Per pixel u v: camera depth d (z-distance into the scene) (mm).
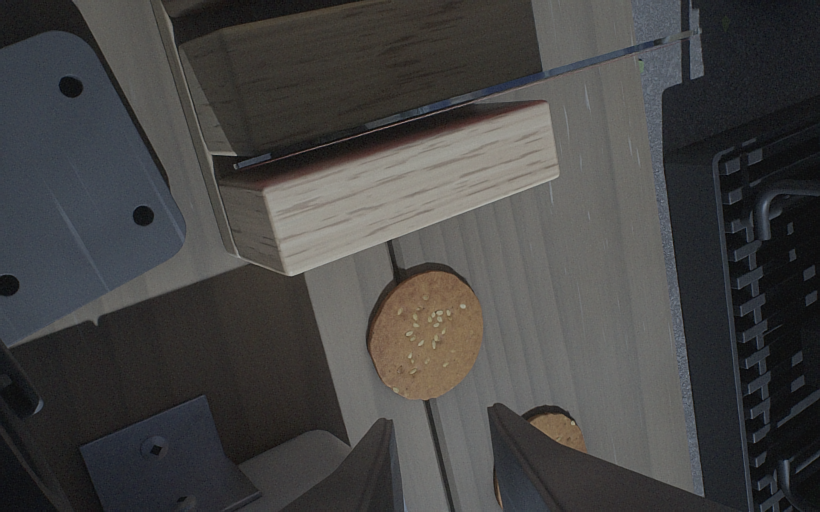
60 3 213
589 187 326
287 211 202
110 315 231
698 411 1568
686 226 1434
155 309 238
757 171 1550
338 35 203
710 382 1515
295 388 267
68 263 212
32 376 222
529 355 322
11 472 98
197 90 215
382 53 211
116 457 236
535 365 324
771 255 1469
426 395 293
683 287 1490
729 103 1507
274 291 258
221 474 240
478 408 311
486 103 267
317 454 244
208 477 240
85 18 217
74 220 211
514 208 307
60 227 210
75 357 227
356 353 278
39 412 224
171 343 242
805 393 1588
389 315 279
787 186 1289
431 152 223
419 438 298
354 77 207
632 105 333
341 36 204
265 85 195
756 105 1551
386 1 209
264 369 260
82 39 206
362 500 95
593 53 317
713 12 1447
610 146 329
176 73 226
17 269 206
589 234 330
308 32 199
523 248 312
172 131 233
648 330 358
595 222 331
